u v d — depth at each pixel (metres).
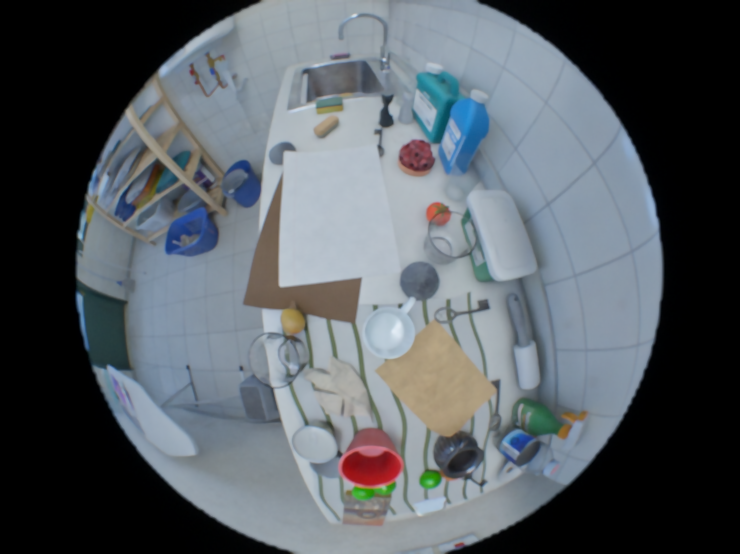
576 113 0.130
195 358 1.195
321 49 0.687
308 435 0.285
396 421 0.341
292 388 0.358
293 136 0.534
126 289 1.192
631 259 0.115
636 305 0.100
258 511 0.226
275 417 1.005
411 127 0.539
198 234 1.466
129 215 0.914
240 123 1.050
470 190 0.476
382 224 0.448
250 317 1.291
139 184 0.771
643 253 0.080
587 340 0.223
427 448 0.321
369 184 0.476
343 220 0.451
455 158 0.421
